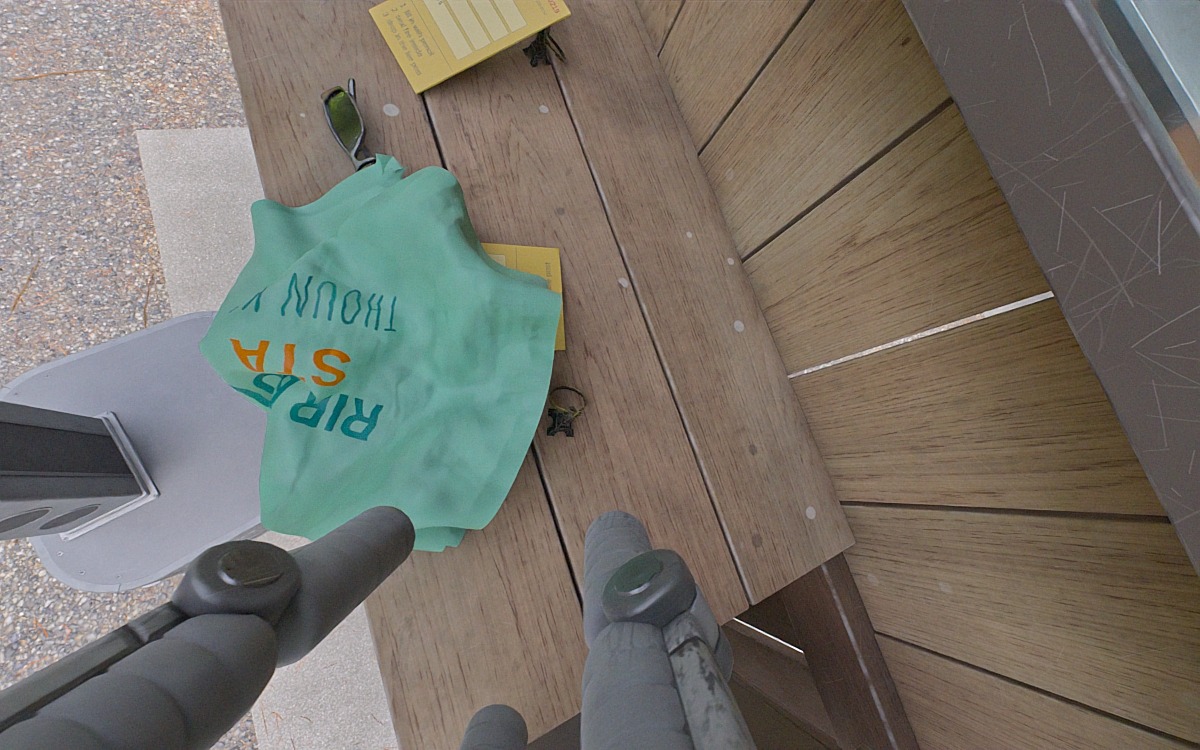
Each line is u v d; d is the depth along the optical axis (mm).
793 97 355
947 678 363
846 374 376
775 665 600
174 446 773
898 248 311
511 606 300
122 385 770
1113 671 262
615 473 349
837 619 428
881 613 408
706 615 63
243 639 57
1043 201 170
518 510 318
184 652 52
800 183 369
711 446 385
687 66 453
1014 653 311
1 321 935
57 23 1115
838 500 416
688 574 64
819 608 447
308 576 71
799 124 356
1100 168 155
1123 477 237
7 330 935
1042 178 169
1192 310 144
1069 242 166
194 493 765
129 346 787
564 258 383
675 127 469
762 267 431
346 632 993
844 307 362
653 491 356
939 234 286
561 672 300
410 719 266
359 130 326
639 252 412
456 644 284
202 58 1211
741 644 670
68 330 968
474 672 283
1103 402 237
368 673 987
